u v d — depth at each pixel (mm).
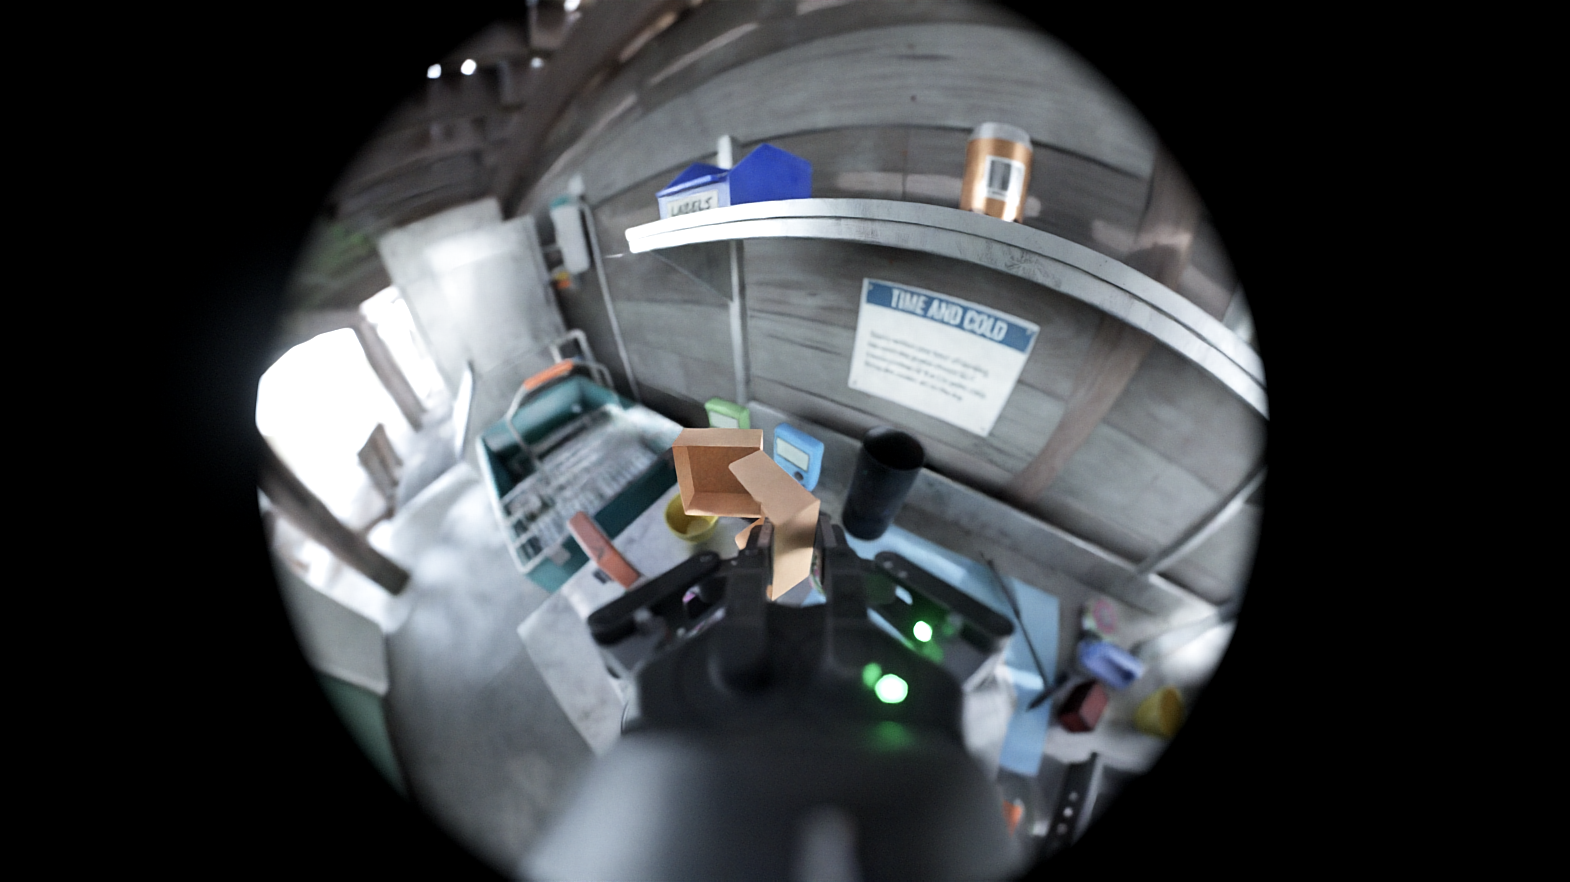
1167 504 205
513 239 742
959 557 427
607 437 804
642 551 466
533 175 721
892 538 475
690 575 93
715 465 228
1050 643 268
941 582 76
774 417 627
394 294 1897
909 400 506
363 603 676
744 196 206
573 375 1281
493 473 715
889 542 469
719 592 103
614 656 60
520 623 967
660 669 52
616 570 328
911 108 199
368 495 1151
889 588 93
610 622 66
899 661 51
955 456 507
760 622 61
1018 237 98
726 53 224
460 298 670
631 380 1165
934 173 251
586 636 343
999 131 100
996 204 143
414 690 494
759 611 68
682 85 299
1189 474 159
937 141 216
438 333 990
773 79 244
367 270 738
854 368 542
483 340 822
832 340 537
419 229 618
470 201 1049
